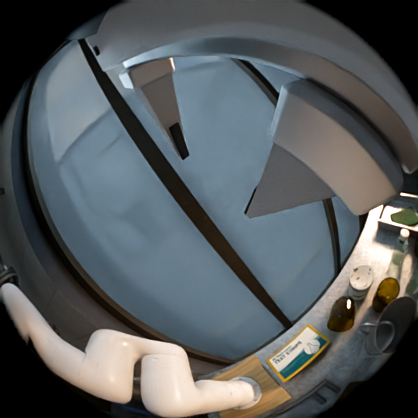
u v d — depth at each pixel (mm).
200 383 117
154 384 71
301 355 150
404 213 147
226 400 77
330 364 89
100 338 105
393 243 165
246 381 164
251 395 105
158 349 145
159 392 57
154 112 55
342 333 143
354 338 100
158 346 152
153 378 82
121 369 73
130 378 69
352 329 127
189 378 105
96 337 103
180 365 126
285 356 173
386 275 138
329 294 275
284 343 239
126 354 109
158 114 58
